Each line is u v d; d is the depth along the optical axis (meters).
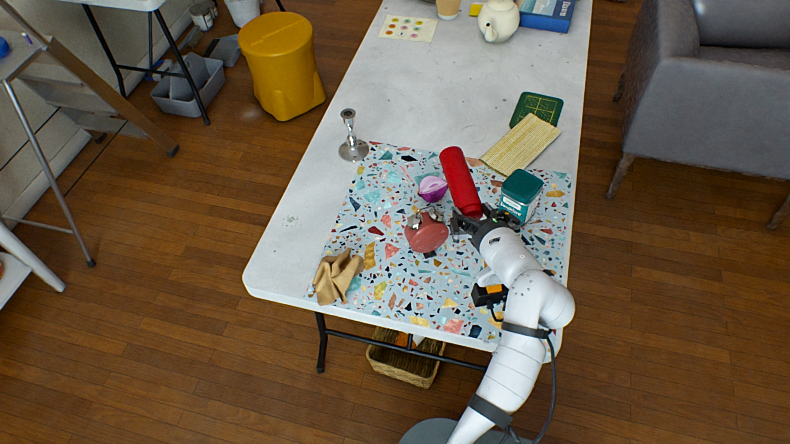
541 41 1.825
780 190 2.323
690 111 1.864
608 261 2.141
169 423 1.823
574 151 1.506
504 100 1.649
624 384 1.838
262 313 2.065
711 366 1.863
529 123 1.563
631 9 3.208
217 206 2.403
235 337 2.008
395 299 1.242
